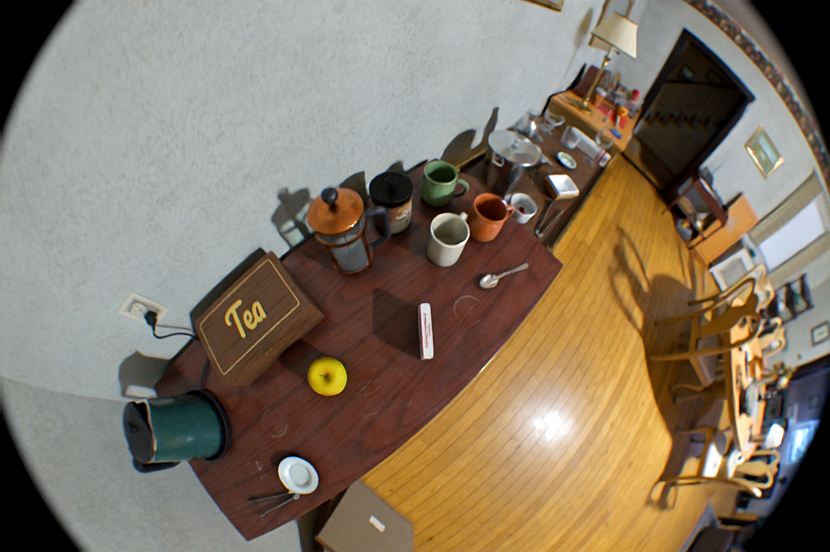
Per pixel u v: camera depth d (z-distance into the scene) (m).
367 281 0.539
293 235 0.557
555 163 0.871
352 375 0.457
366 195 0.660
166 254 0.297
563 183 0.790
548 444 1.095
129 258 0.227
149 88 0.118
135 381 0.334
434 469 1.051
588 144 0.939
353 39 0.279
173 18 0.074
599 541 0.676
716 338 0.860
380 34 0.298
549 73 0.786
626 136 0.906
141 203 0.206
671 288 1.559
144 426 0.181
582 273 1.565
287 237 0.545
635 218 1.871
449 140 0.735
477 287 0.544
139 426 0.176
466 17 0.348
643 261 1.656
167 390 0.384
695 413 1.016
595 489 0.913
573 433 1.112
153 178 0.204
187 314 0.418
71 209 0.092
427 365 0.473
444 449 1.101
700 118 1.695
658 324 1.379
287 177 0.422
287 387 0.436
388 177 0.475
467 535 0.852
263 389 0.428
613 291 1.517
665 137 2.285
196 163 0.254
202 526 0.238
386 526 0.756
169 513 0.184
